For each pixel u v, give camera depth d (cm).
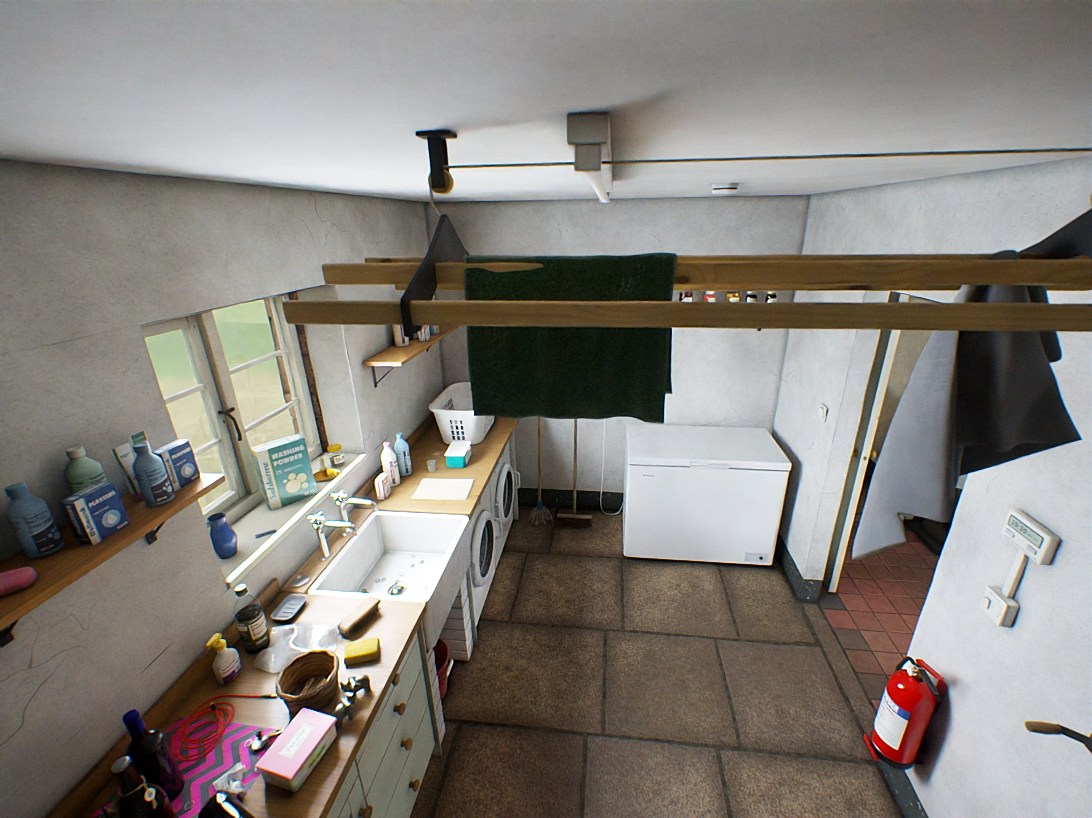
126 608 132.4
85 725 122.7
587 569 335.1
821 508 280.7
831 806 198.1
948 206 177.8
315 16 34.7
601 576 328.4
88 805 122.1
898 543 92.3
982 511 158.3
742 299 332.1
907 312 62.5
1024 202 145.1
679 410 366.2
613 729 229.4
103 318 124.4
